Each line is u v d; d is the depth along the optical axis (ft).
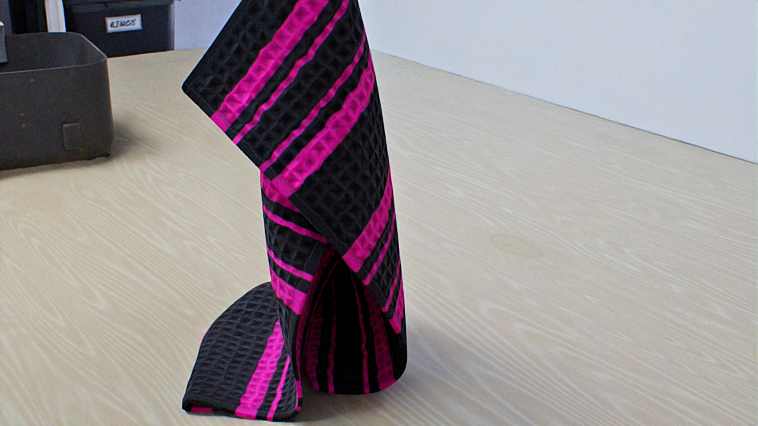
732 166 3.522
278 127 1.866
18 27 6.179
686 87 3.737
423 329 2.378
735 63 3.538
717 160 3.587
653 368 2.200
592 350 2.278
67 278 2.659
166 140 3.851
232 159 3.623
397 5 5.177
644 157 3.624
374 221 1.929
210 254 2.807
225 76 1.895
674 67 3.765
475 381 2.152
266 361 2.212
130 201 3.214
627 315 2.442
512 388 2.124
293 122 1.864
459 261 2.753
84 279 2.653
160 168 3.530
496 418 2.015
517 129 3.972
